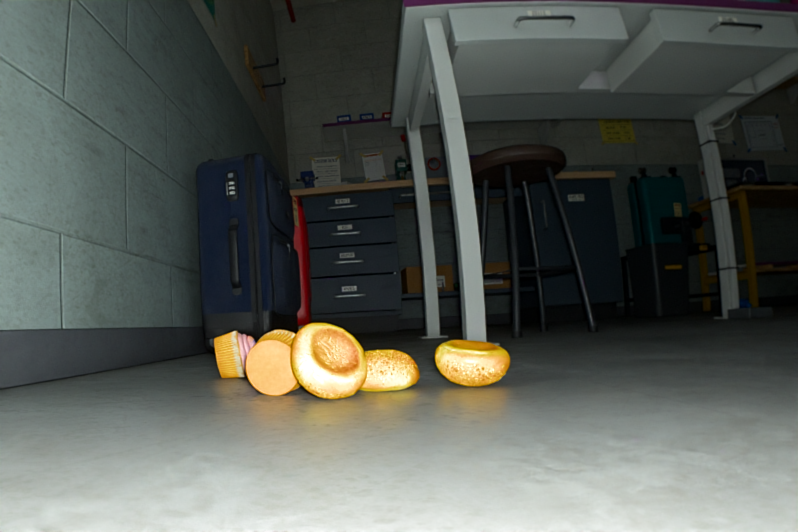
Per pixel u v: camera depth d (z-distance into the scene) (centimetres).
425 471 18.4
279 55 352.9
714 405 20.0
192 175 133.1
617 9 78.7
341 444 24.4
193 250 130.7
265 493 17.7
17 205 61.2
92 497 17.7
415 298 290.5
